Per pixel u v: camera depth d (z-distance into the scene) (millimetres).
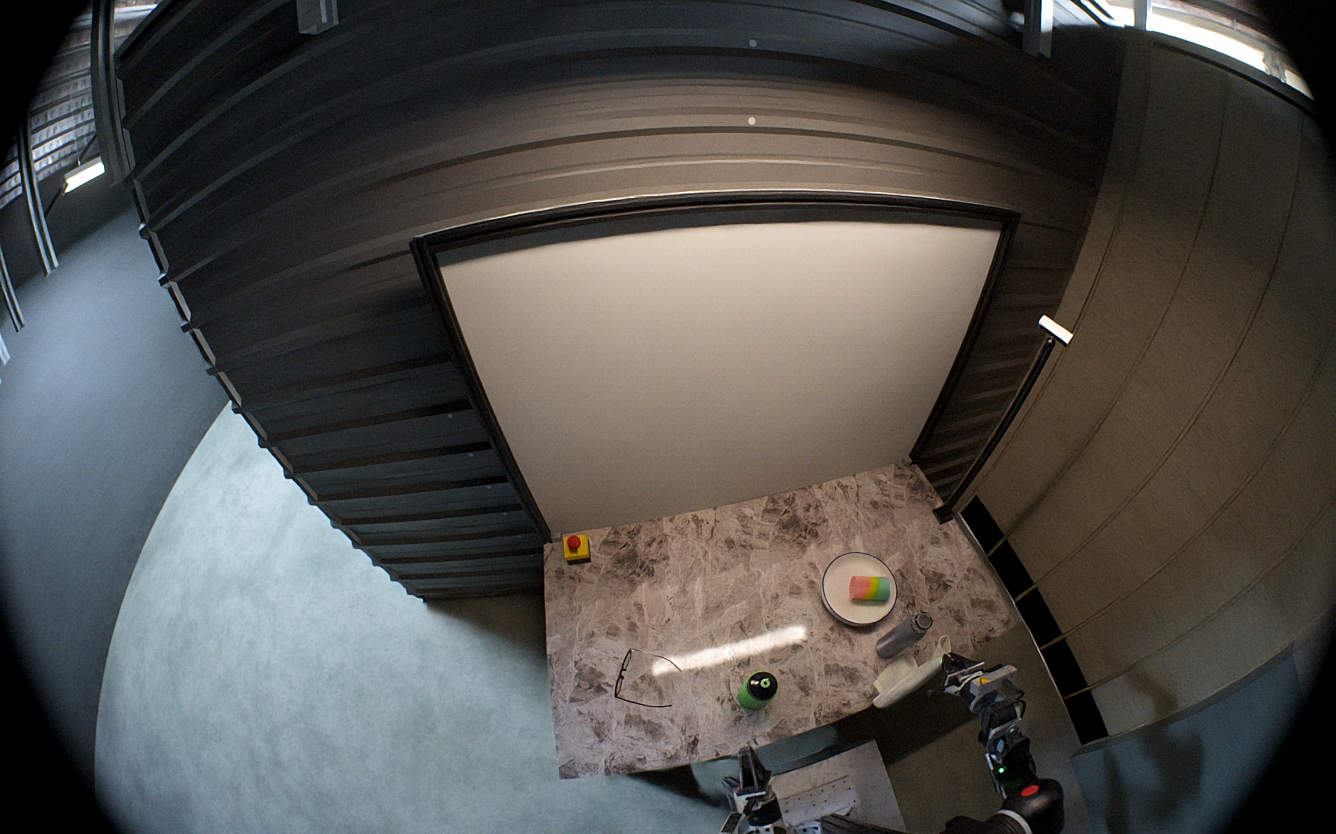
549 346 762
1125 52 432
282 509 1999
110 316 1247
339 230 617
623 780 1101
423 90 500
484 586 1618
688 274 723
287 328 707
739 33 535
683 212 616
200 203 442
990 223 749
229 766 649
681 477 1109
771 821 399
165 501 1857
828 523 1173
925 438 1222
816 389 990
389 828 776
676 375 872
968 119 670
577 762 688
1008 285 1025
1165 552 671
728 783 893
